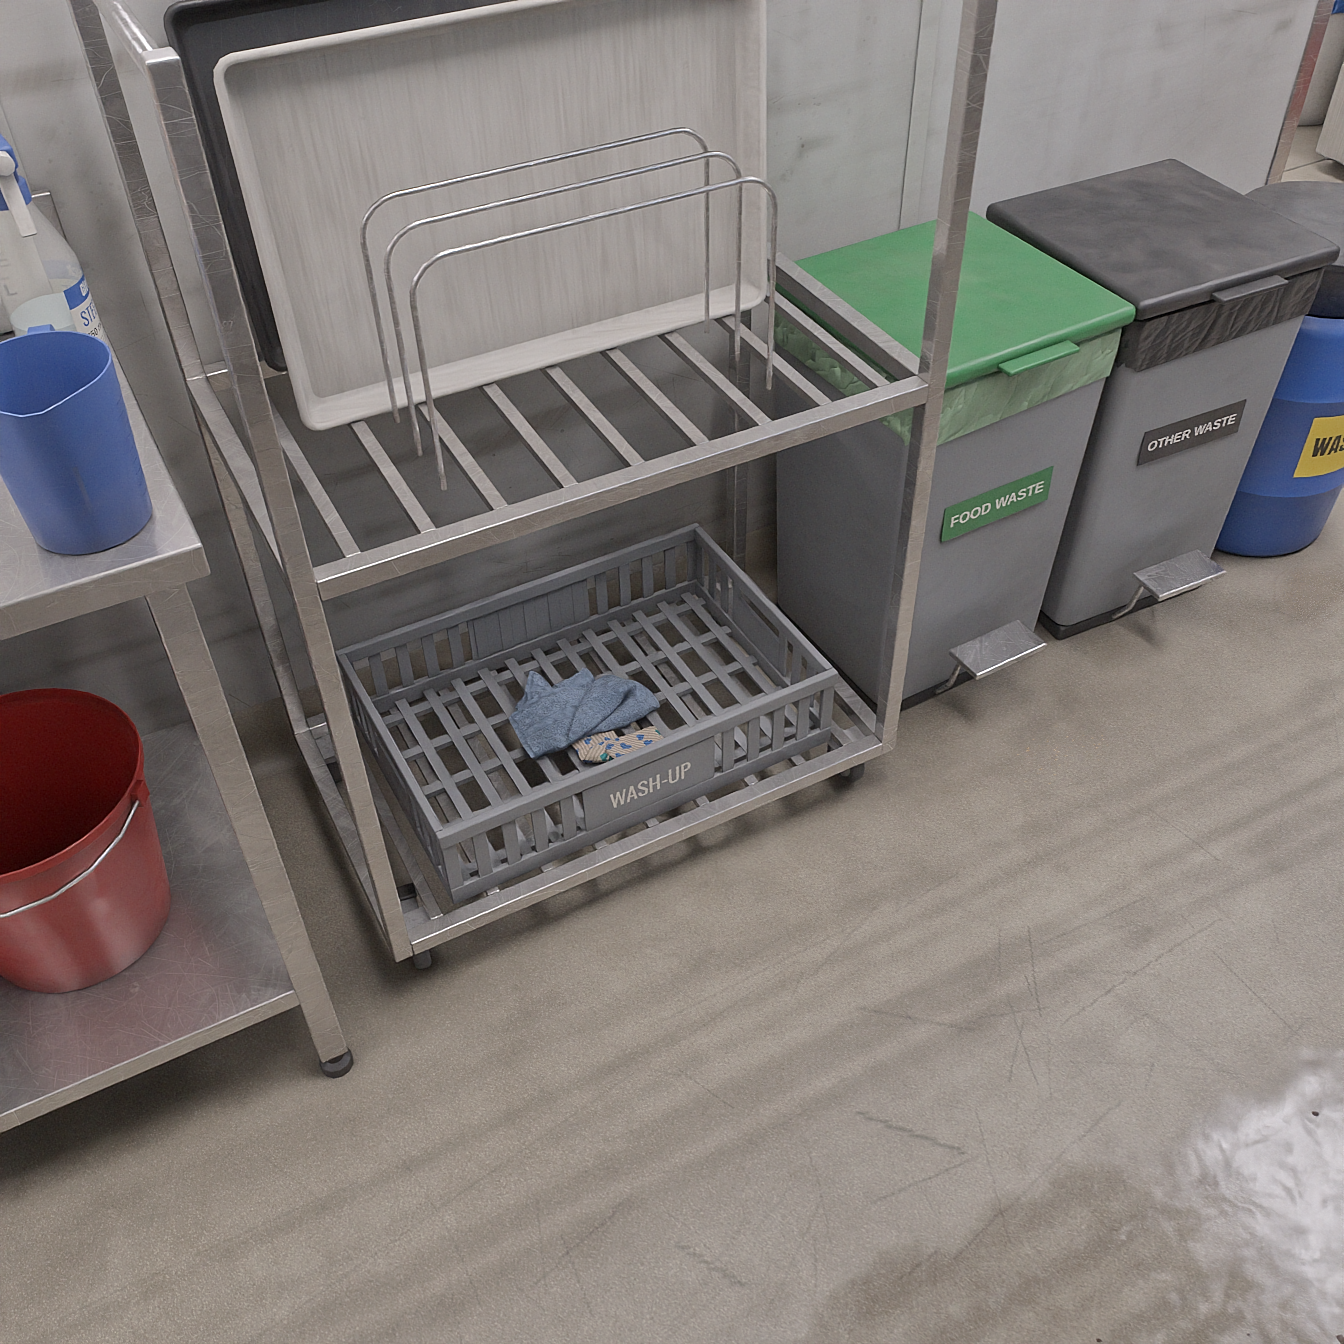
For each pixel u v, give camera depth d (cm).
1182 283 186.5
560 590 207.0
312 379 149.5
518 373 158.0
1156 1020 176.6
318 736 202.9
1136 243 195.4
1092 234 197.7
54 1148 166.2
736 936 187.3
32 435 102.7
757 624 204.9
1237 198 205.7
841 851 197.9
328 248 142.2
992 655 206.5
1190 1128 165.6
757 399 216.8
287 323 143.8
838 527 203.5
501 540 139.1
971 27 129.1
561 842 180.8
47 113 143.4
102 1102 170.6
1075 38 203.1
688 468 145.5
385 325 150.1
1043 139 212.2
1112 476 206.1
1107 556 219.7
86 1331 150.3
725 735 184.4
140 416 128.5
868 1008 178.6
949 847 198.1
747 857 197.4
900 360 159.5
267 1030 177.7
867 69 188.9
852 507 197.5
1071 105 210.7
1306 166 367.9
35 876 141.6
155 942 164.1
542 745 192.8
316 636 135.2
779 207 196.0
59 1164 164.6
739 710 182.8
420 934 173.9
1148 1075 170.9
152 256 148.3
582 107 146.7
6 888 141.2
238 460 146.7
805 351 191.4
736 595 208.2
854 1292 152.0
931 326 151.3
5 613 109.1
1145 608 236.1
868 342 164.0
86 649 185.6
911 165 202.6
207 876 171.3
